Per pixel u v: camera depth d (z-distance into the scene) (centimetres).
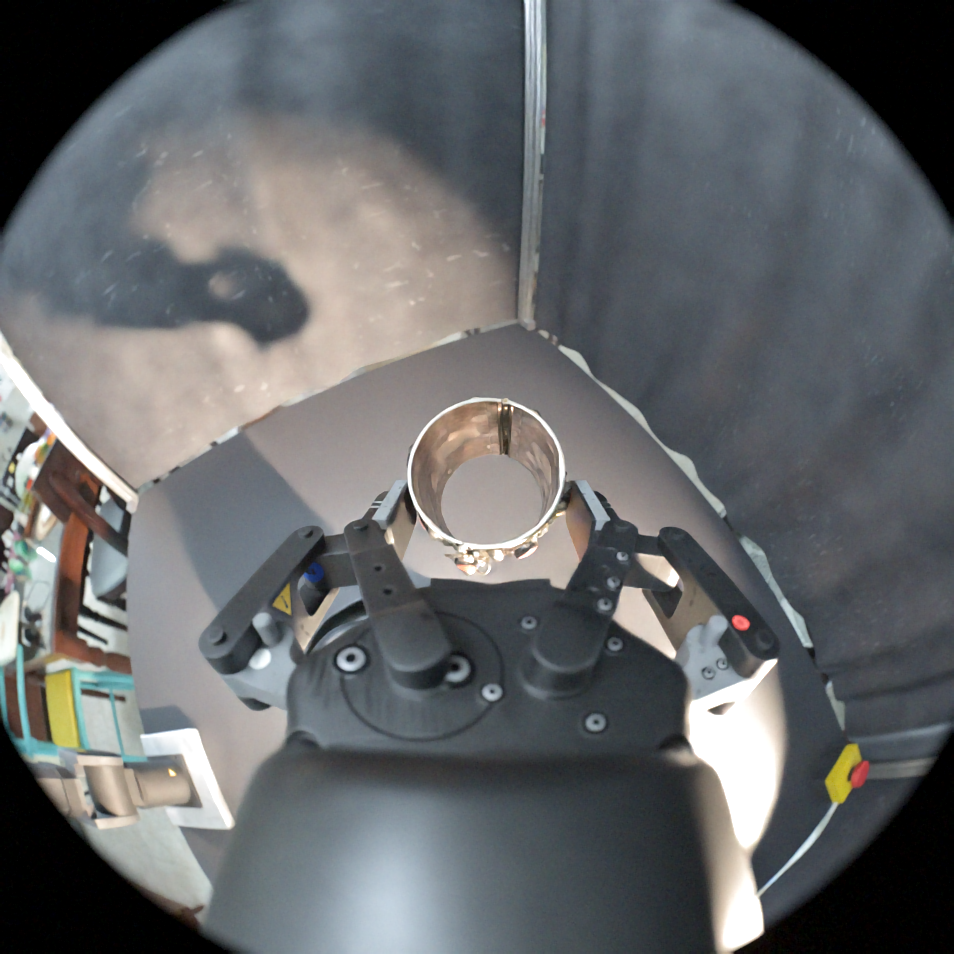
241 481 42.9
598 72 16.1
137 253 18.5
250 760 21.1
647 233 29.6
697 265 26.9
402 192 34.2
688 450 42.6
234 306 34.8
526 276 53.0
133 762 10.5
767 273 19.3
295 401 159.8
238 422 49.4
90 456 28.5
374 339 52.7
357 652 5.7
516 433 15.8
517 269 54.4
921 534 9.5
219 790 17.1
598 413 48.5
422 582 34.9
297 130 19.8
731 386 31.3
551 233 44.5
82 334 18.1
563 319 54.6
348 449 45.6
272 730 24.0
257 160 19.9
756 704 23.0
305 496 41.3
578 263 43.7
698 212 22.4
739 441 32.3
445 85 21.7
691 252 26.6
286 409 51.3
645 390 45.6
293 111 17.1
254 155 19.1
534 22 11.5
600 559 7.6
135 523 38.1
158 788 10.5
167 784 12.1
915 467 10.1
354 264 40.3
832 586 22.0
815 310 16.4
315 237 34.2
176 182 15.4
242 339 39.3
